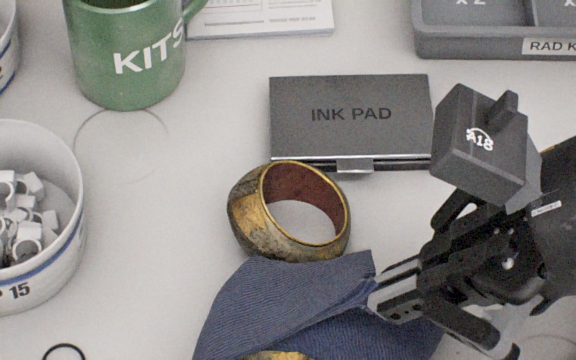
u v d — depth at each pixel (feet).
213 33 3.284
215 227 2.977
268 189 2.960
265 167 2.879
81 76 3.137
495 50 3.236
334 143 3.046
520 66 3.255
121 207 3.008
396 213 2.999
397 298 2.533
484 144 2.176
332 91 3.136
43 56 3.273
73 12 2.967
